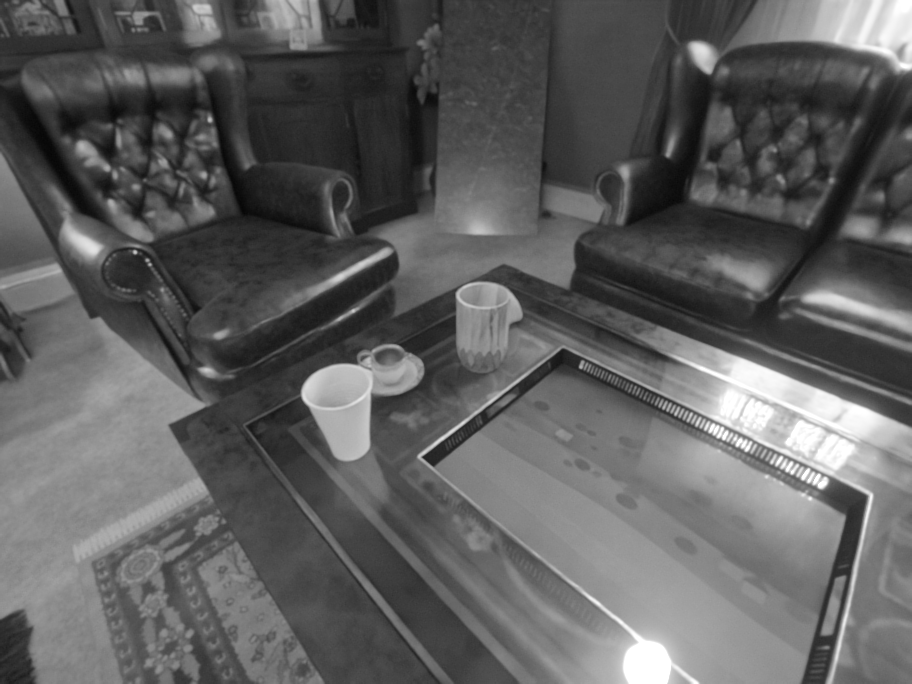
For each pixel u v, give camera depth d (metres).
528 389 0.765
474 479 0.614
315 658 0.438
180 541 1.031
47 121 1.156
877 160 1.307
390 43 2.445
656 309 1.384
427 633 0.464
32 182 1.161
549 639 0.458
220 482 0.616
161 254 1.333
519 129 2.503
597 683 0.425
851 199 1.386
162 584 0.947
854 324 1.018
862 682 0.418
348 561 0.520
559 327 0.949
